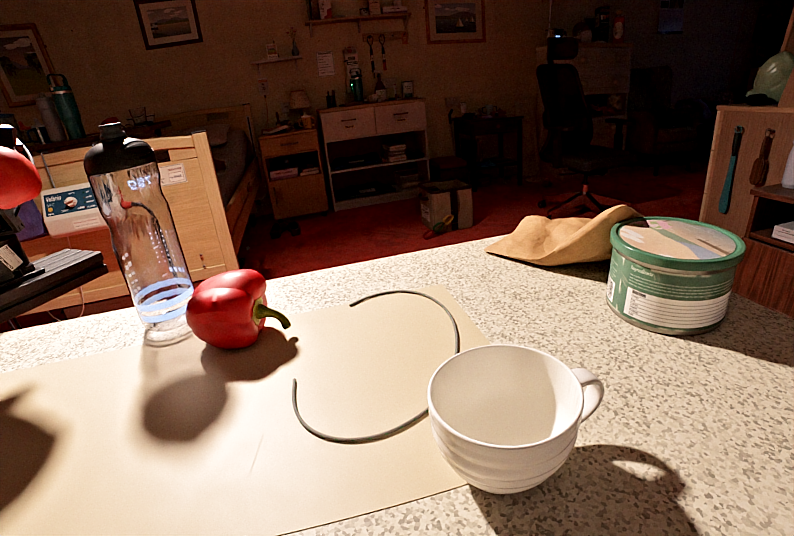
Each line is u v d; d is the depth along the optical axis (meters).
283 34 3.253
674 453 0.255
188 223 1.609
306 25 3.240
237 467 0.282
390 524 0.235
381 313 0.466
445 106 3.846
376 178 3.914
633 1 3.887
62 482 0.274
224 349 0.425
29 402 0.362
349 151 3.751
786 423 0.263
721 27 4.258
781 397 0.284
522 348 0.277
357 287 0.532
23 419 0.340
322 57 3.404
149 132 2.013
